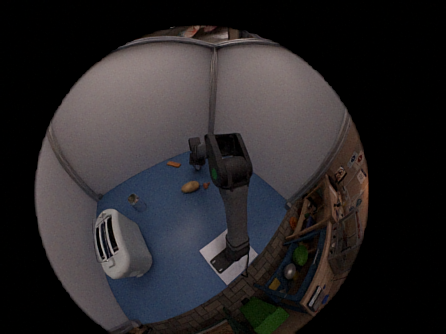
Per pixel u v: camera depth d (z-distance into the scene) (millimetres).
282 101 246
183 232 431
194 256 367
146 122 466
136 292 230
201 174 665
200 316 544
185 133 707
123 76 146
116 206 497
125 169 584
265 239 398
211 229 442
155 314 174
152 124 501
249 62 172
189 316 539
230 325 284
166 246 387
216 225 454
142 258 264
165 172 679
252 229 435
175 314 191
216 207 513
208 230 439
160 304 216
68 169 205
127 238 256
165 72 263
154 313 177
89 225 328
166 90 372
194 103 544
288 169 441
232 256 260
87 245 238
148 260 297
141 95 314
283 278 595
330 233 310
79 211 277
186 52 169
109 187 562
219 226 451
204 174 665
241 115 506
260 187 602
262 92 292
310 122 191
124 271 167
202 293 267
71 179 248
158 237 410
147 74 221
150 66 181
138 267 229
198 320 500
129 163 579
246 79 290
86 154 298
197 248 388
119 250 197
